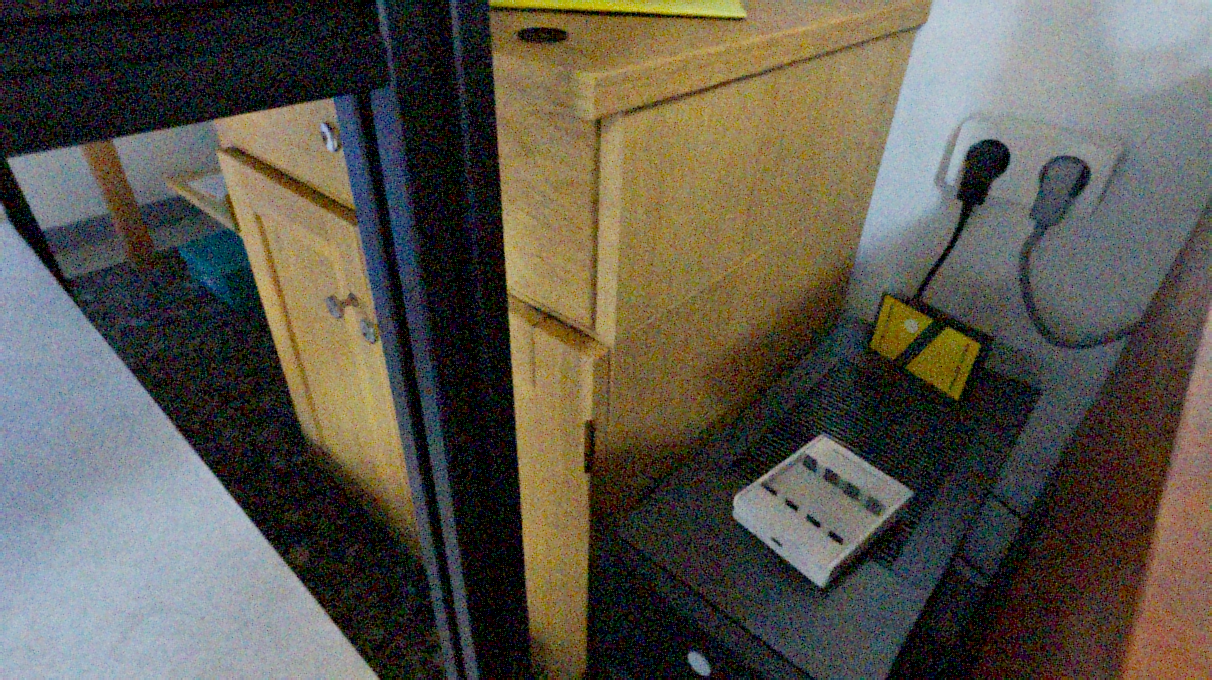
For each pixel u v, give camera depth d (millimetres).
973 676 409
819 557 449
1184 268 430
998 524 829
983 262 715
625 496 571
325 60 180
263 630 630
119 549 701
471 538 321
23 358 970
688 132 425
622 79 346
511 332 503
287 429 1196
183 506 751
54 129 143
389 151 213
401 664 843
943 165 703
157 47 159
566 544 583
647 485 597
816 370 667
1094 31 577
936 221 731
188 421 1207
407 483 796
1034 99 626
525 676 428
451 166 236
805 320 746
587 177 405
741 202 518
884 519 479
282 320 864
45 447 822
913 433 597
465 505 307
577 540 566
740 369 656
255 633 627
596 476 519
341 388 841
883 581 463
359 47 185
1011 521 816
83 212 1732
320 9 182
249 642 620
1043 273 681
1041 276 683
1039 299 693
